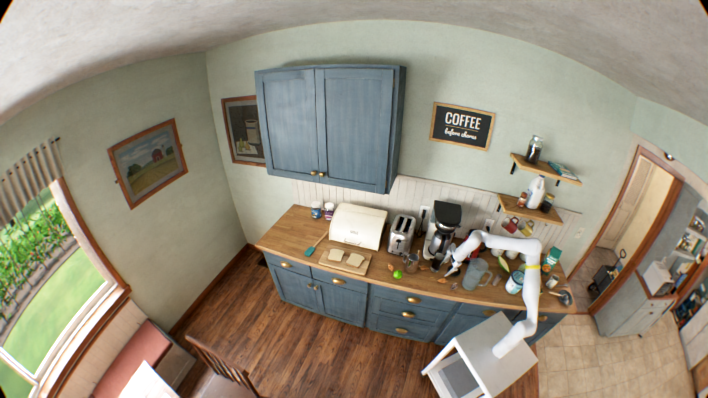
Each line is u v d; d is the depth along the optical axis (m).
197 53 1.428
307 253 1.570
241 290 2.262
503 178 1.370
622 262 2.173
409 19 1.015
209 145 1.929
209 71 1.607
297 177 1.527
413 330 1.678
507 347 0.871
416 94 1.288
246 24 0.956
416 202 1.693
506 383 0.793
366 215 1.681
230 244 2.490
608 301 1.454
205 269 2.118
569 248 1.407
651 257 0.913
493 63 1.017
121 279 1.112
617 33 0.222
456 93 1.201
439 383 1.317
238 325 1.894
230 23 0.856
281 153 1.471
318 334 1.911
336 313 1.884
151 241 1.437
